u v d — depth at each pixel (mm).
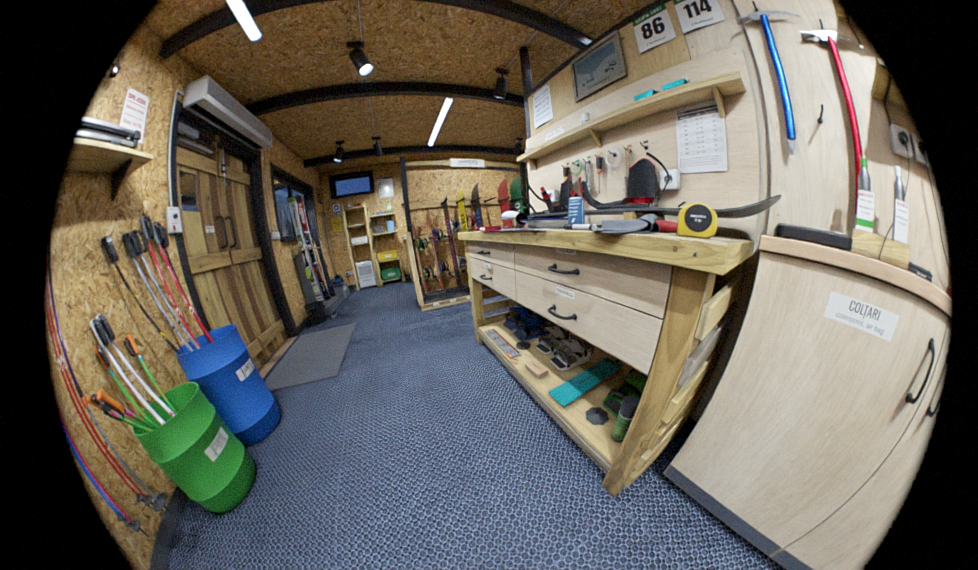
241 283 1238
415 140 2903
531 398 1117
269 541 297
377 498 587
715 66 333
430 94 1626
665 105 547
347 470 675
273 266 1667
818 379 164
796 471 161
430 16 769
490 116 2452
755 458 266
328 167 3002
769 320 266
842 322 125
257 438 675
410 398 1149
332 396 1116
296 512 443
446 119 2395
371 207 3779
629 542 396
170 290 477
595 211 777
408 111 2012
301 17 423
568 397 854
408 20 763
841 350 124
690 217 295
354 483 629
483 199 2928
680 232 317
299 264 2243
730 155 446
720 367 649
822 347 162
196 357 462
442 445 850
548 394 927
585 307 585
